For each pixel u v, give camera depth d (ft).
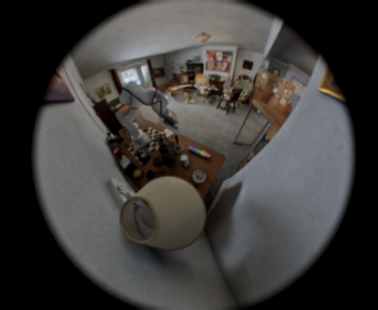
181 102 9.730
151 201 0.318
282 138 0.782
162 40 3.236
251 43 2.342
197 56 8.028
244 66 6.322
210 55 6.711
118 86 7.408
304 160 0.330
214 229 1.390
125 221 0.284
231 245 0.609
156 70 11.128
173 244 0.311
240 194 1.427
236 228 0.810
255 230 0.501
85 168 0.439
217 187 3.780
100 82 4.662
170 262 0.319
